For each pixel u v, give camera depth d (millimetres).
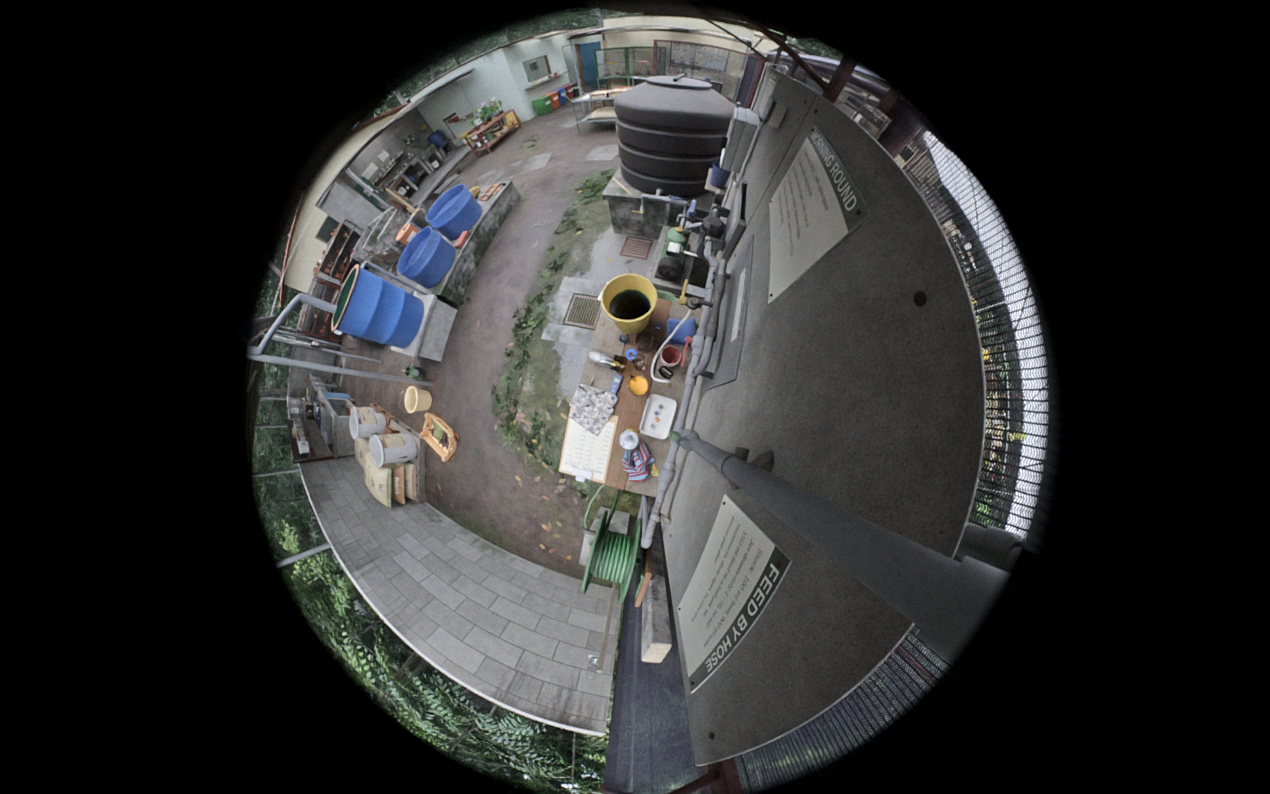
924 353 66
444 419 1853
